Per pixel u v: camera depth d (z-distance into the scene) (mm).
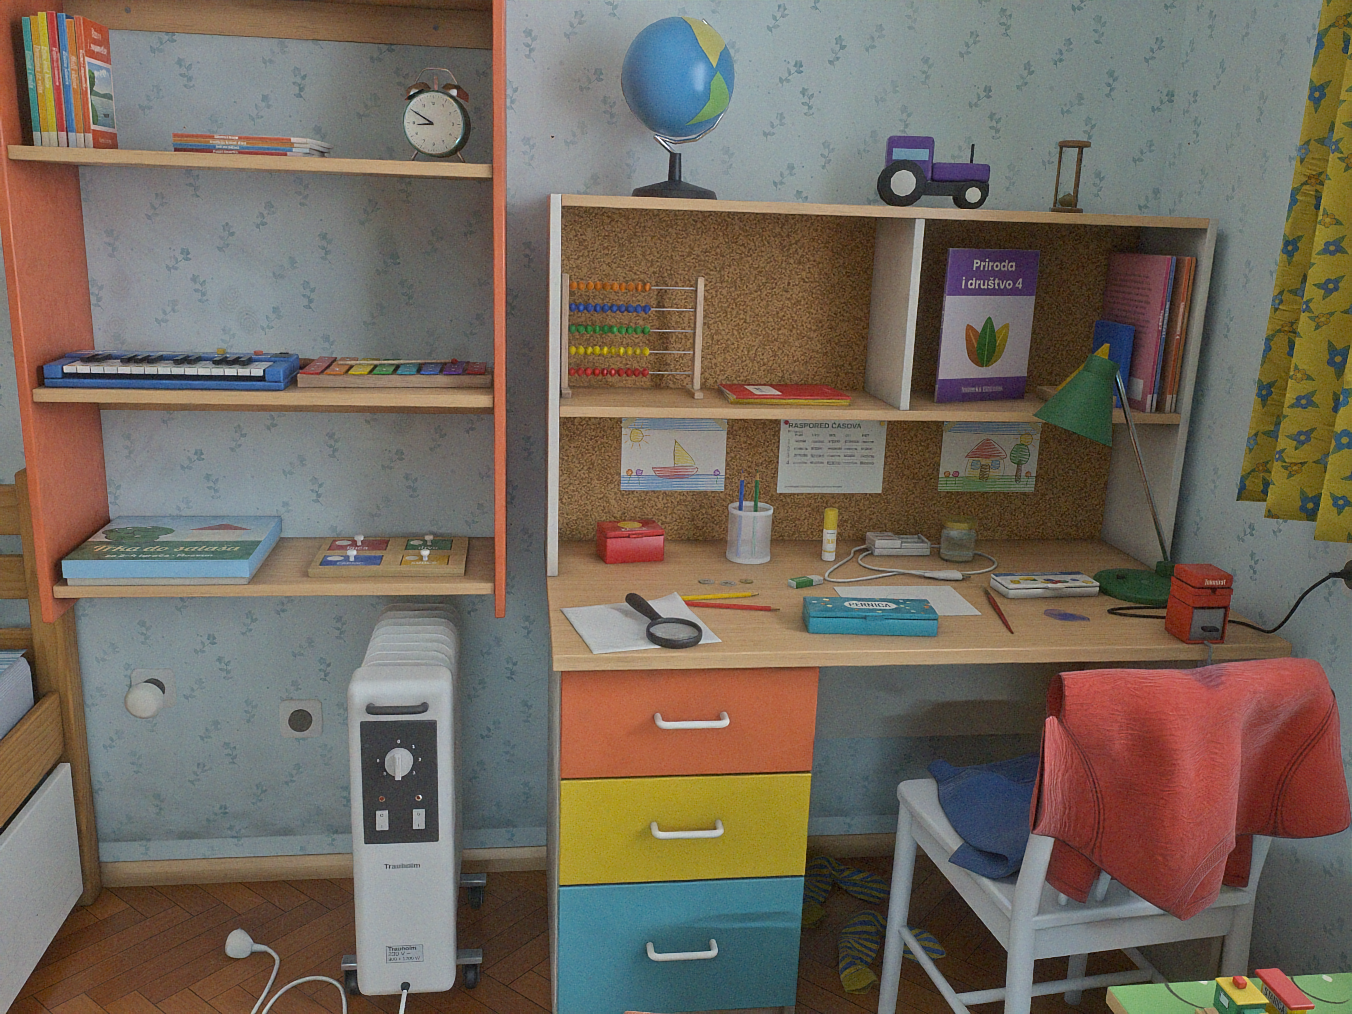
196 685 2238
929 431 2268
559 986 1825
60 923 2099
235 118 1996
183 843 2316
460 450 2189
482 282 2117
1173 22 2160
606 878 1788
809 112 2116
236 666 2239
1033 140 2181
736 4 2053
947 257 2049
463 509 2218
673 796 1767
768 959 1862
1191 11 2140
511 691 2324
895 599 1840
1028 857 1507
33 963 1982
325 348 2111
